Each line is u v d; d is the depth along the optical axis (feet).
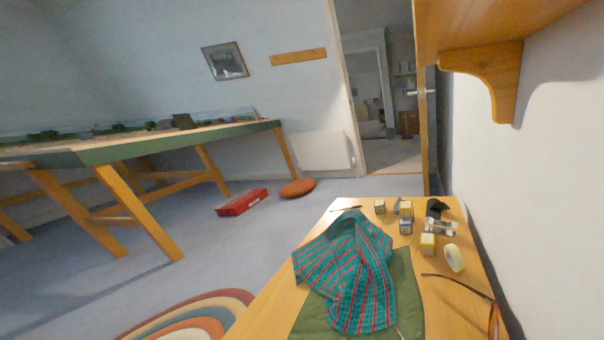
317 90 5.582
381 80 11.462
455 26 0.514
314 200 5.233
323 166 6.353
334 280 1.173
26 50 5.433
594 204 0.469
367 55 15.887
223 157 7.134
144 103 6.590
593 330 0.493
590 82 0.462
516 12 0.461
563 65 0.545
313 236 1.623
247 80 5.740
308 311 1.020
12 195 5.144
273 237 3.858
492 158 1.148
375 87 25.713
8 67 5.183
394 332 0.889
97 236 3.455
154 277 3.156
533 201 0.735
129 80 6.286
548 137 0.627
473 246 1.344
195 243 3.922
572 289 0.558
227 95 6.038
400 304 1.010
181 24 5.312
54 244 4.408
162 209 5.641
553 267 0.638
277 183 6.763
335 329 0.927
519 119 0.806
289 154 6.674
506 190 0.975
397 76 12.685
